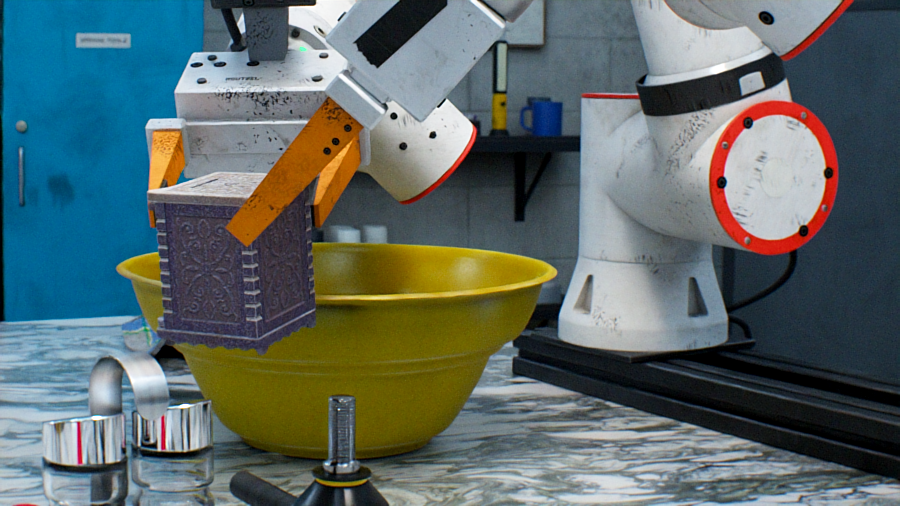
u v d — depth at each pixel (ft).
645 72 13.631
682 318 4.003
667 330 3.986
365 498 2.574
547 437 3.637
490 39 2.289
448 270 3.995
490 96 13.298
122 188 10.767
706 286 4.081
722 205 3.550
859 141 11.368
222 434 3.638
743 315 12.520
